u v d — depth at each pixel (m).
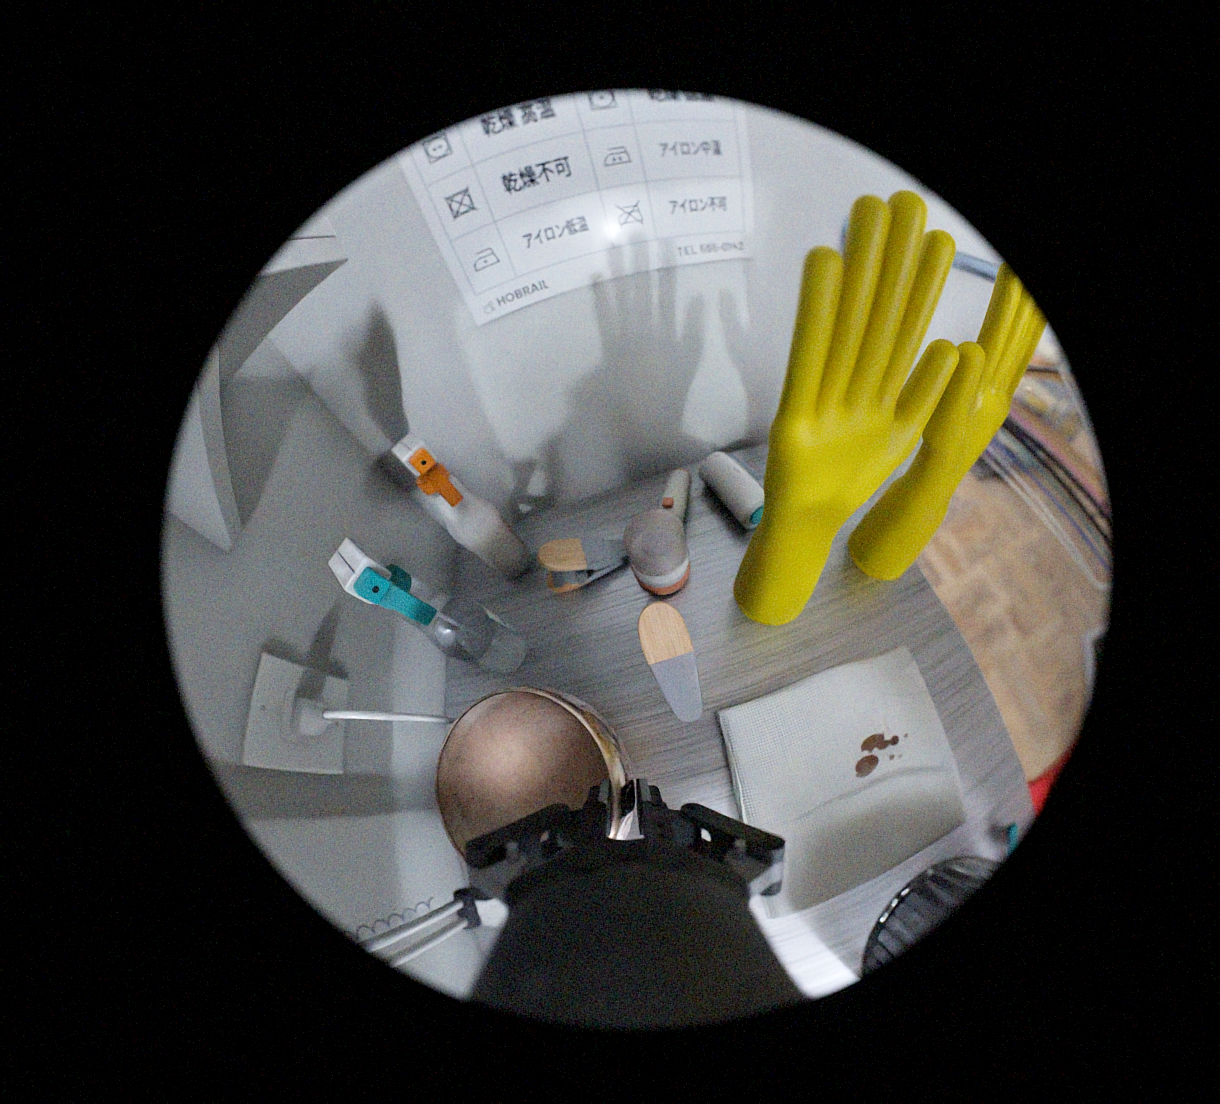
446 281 0.176
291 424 0.171
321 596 0.189
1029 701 0.594
